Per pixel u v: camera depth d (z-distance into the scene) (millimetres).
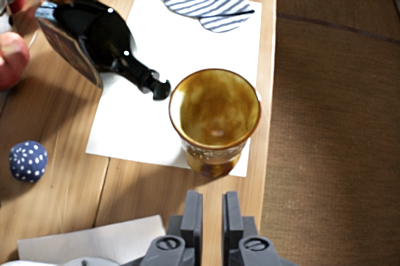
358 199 1096
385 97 1249
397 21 1421
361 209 1081
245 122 374
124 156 436
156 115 458
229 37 505
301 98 1253
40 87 484
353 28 1388
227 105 389
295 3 1448
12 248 390
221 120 403
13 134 455
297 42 1356
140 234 380
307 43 1353
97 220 405
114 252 372
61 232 400
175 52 497
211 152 326
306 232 1062
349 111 1228
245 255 109
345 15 1423
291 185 1126
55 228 402
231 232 121
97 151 440
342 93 1258
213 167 411
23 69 469
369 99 1246
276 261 104
